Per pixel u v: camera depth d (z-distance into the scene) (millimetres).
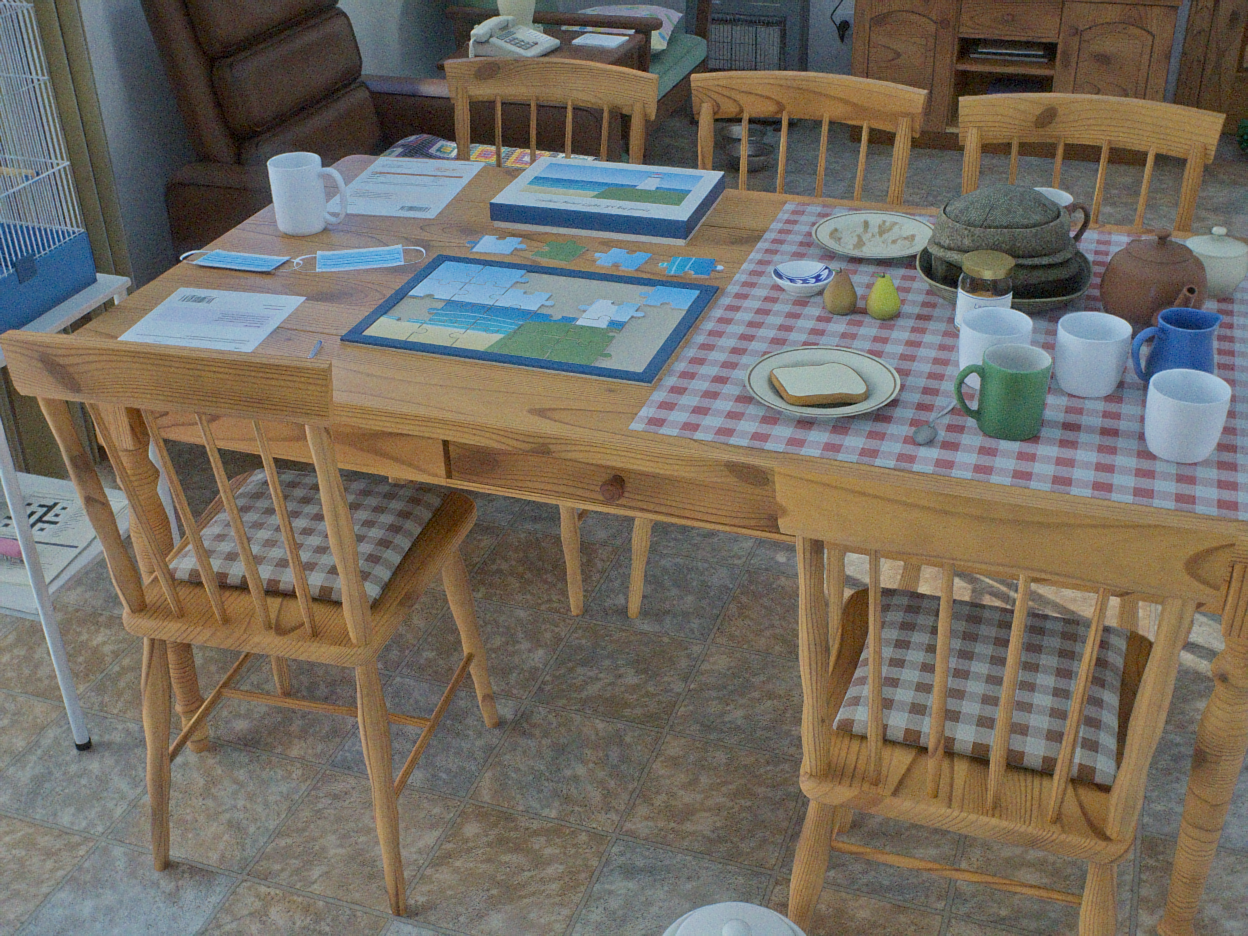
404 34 4478
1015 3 4695
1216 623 2680
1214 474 1687
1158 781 2328
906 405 1852
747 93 2634
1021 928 2078
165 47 3130
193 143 3230
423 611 2776
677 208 2359
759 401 1871
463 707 2529
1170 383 1743
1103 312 2077
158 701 2093
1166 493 1654
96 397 1737
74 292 2315
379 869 2207
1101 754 1685
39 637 2737
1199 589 1347
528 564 2904
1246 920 2080
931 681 1794
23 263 2190
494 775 2379
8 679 2630
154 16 3101
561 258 2295
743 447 1773
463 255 2327
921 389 1888
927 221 2398
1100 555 1349
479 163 2712
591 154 3596
